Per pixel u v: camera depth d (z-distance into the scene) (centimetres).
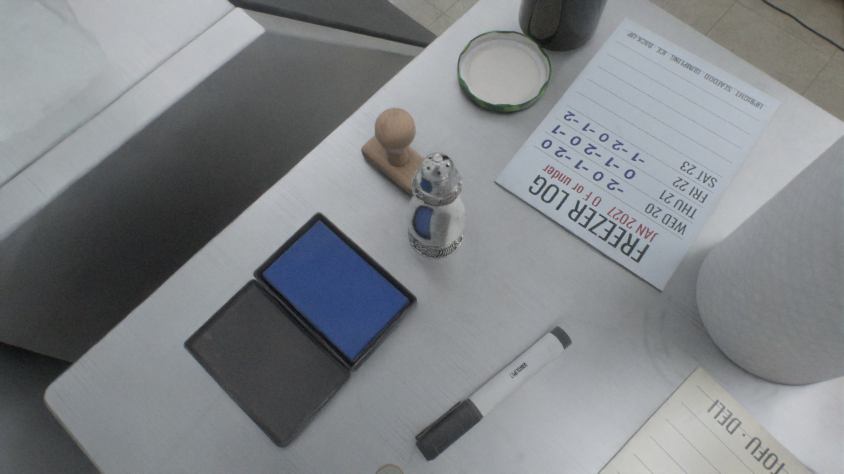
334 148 51.0
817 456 41.5
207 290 46.3
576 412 42.7
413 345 44.6
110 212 45.9
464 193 49.3
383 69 64.4
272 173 60.6
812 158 50.4
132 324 45.3
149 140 44.1
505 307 45.6
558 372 43.7
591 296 45.9
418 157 48.7
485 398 41.4
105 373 43.9
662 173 49.6
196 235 57.2
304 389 43.1
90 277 49.1
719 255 43.0
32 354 73.7
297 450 41.8
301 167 50.4
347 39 57.5
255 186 59.7
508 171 49.8
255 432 42.3
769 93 53.0
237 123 50.9
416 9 171.4
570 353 44.3
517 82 53.5
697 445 41.5
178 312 45.6
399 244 47.7
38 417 61.2
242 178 57.0
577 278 46.5
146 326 45.2
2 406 57.0
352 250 46.0
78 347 54.2
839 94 159.5
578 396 43.1
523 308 45.6
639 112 51.9
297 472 41.2
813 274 31.8
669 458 41.2
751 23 168.8
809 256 31.7
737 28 168.1
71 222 43.4
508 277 46.6
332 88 59.0
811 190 31.6
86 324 52.9
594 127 51.4
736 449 41.4
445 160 36.9
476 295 46.0
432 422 42.5
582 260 47.1
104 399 43.2
